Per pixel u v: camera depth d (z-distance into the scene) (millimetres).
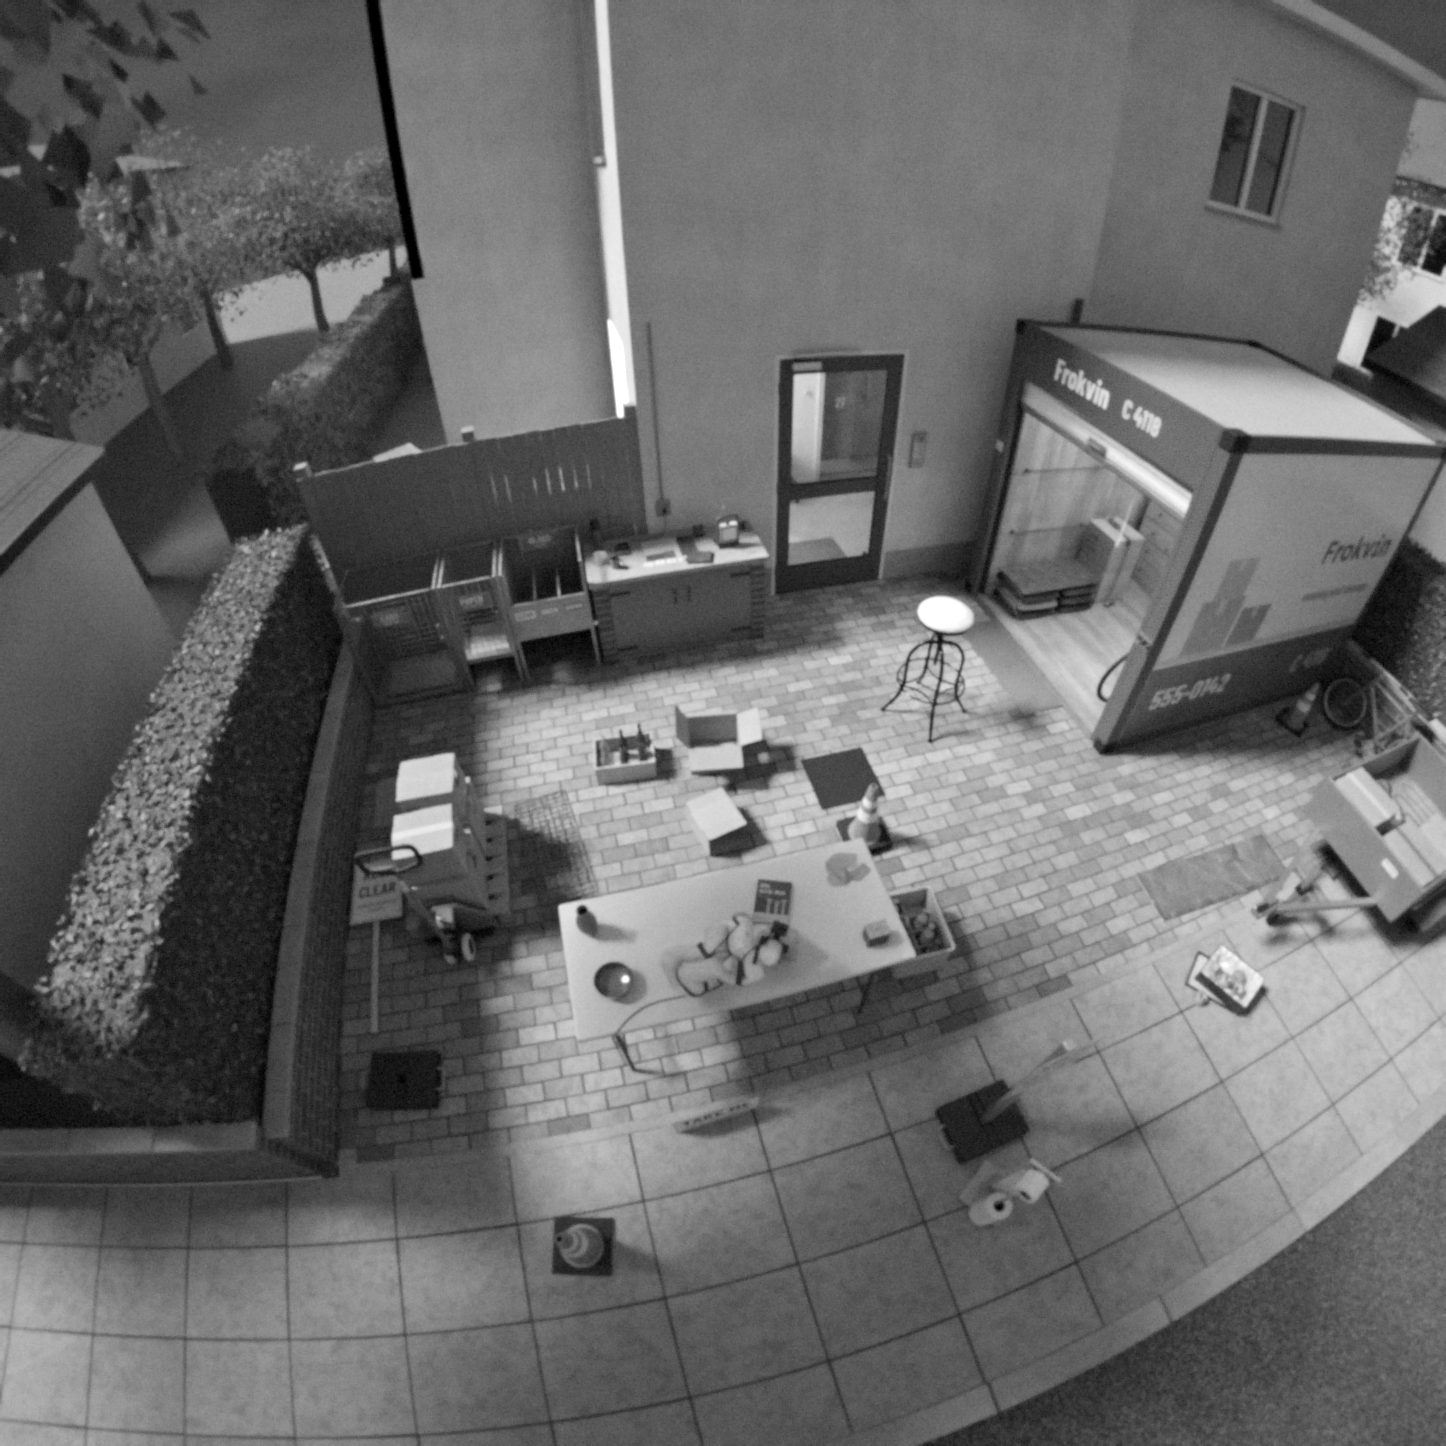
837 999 3515
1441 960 3279
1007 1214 2447
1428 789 3744
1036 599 5696
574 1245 2363
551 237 5273
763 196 3820
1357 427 3551
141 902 2276
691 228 3870
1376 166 4792
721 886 3195
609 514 5173
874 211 4025
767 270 4176
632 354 4366
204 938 2510
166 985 2158
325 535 4592
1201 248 5334
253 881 3058
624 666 5453
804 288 4319
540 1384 2151
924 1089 3142
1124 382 3676
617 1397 2132
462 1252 2549
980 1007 3442
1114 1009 3369
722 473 5176
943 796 4490
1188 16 3709
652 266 3985
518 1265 2529
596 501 5073
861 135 3643
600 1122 3044
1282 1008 3243
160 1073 1962
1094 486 5670
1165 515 5686
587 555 5160
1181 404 3298
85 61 1324
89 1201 2384
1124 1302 2295
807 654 5532
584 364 6175
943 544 6197
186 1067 2118
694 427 4857
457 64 4038
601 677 5363
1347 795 3456
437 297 5345
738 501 5381
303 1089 2720
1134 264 5372
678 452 4963
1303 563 3899
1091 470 5537
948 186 3978
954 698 5159
